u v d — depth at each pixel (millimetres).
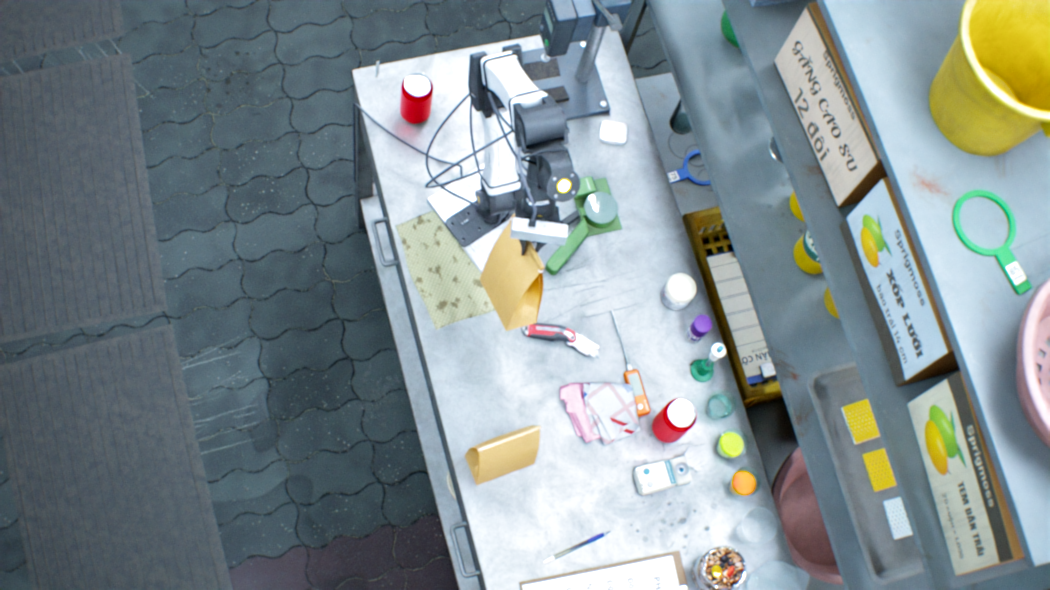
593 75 2689
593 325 2516
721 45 2595
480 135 2629
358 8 3615
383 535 3120
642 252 2581
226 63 3510
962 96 1696
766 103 2157
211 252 3318
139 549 3032
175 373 3195
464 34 3623
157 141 3407
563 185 1988
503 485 2388
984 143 1748
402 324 3101
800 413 2343
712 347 2381
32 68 3440
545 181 1988
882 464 2315
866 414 2337
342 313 3302
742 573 2304
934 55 1850
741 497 2431
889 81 1824
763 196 2487
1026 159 1808
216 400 3187
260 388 3210
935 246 1740
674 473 2416
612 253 2573
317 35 3570
